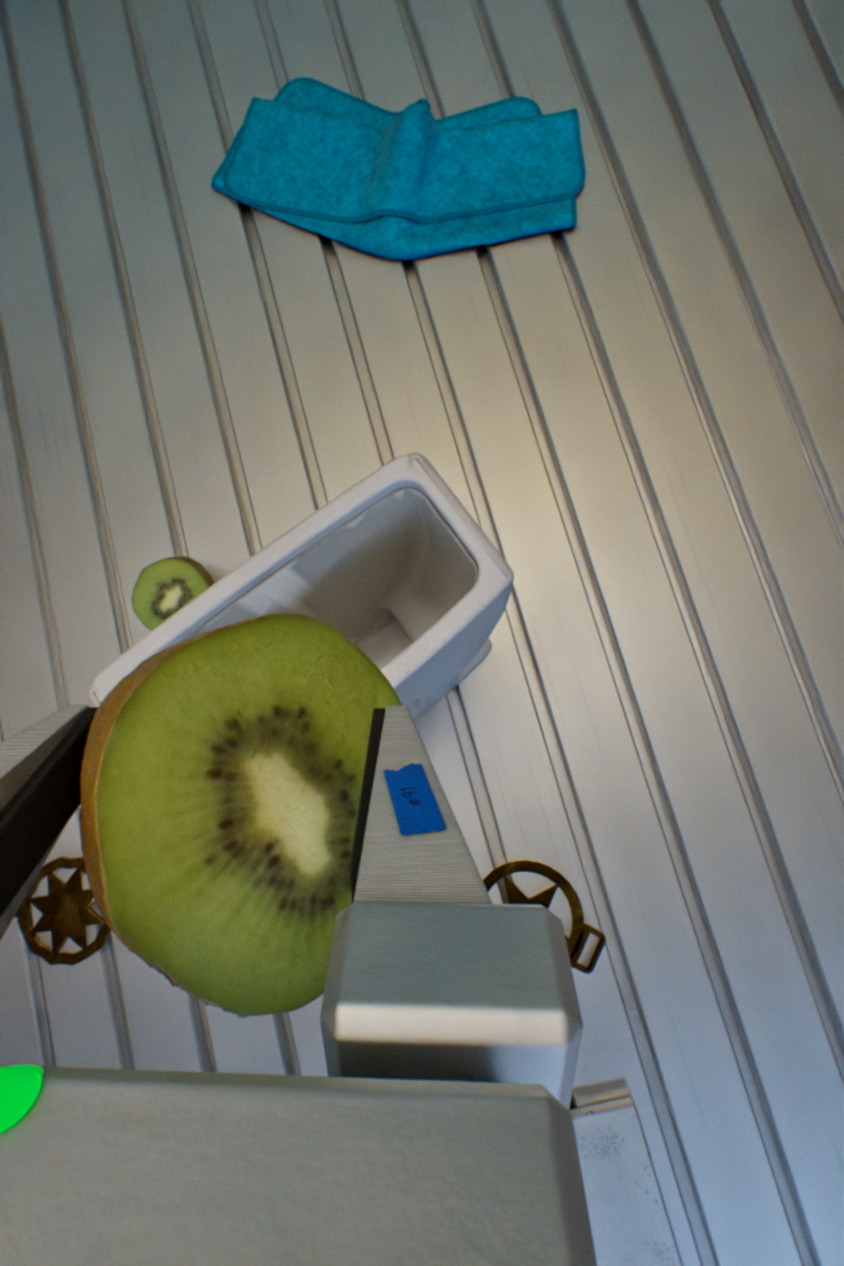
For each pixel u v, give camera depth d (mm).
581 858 430
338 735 100
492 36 515
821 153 466
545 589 445
